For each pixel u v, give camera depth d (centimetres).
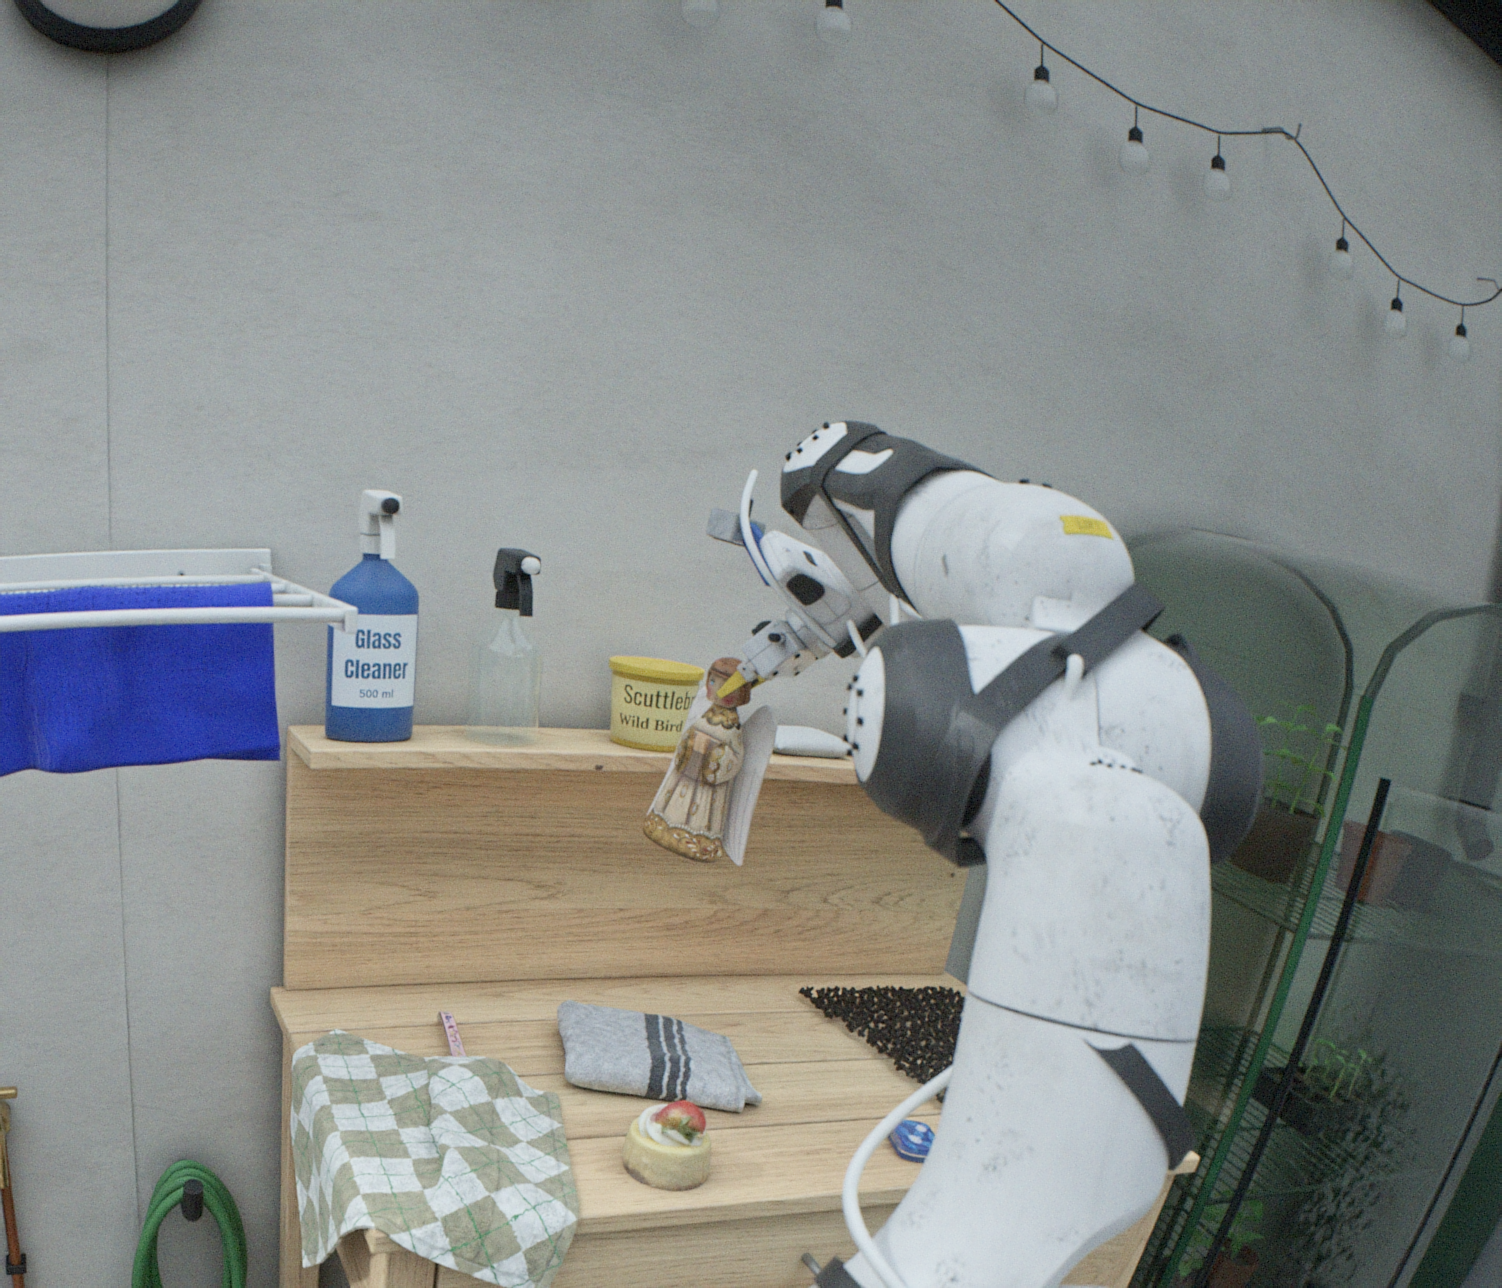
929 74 86.2
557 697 124.2
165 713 84.3
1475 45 71.4
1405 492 117.4
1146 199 94.1
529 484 110.8
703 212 95.6
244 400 102.3
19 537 106.1
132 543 108.6
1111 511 117.9
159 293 95.1
